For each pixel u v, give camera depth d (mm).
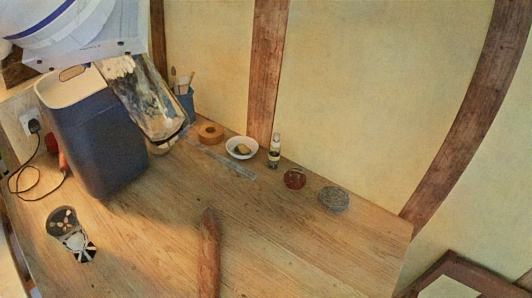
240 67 812
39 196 631
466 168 521
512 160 425
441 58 453
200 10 784
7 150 1328
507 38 325
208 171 803
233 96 897
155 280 514
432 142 556
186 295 498
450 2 378
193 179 771
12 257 487
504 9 299
